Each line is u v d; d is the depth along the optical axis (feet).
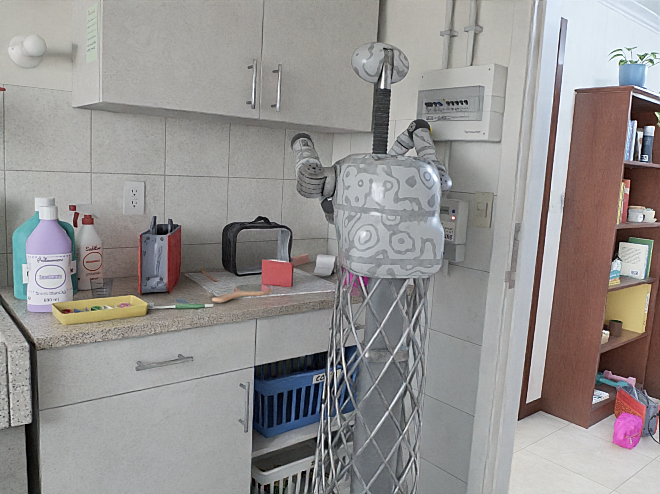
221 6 5.403
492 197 5.790
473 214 5.984
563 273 9.835
